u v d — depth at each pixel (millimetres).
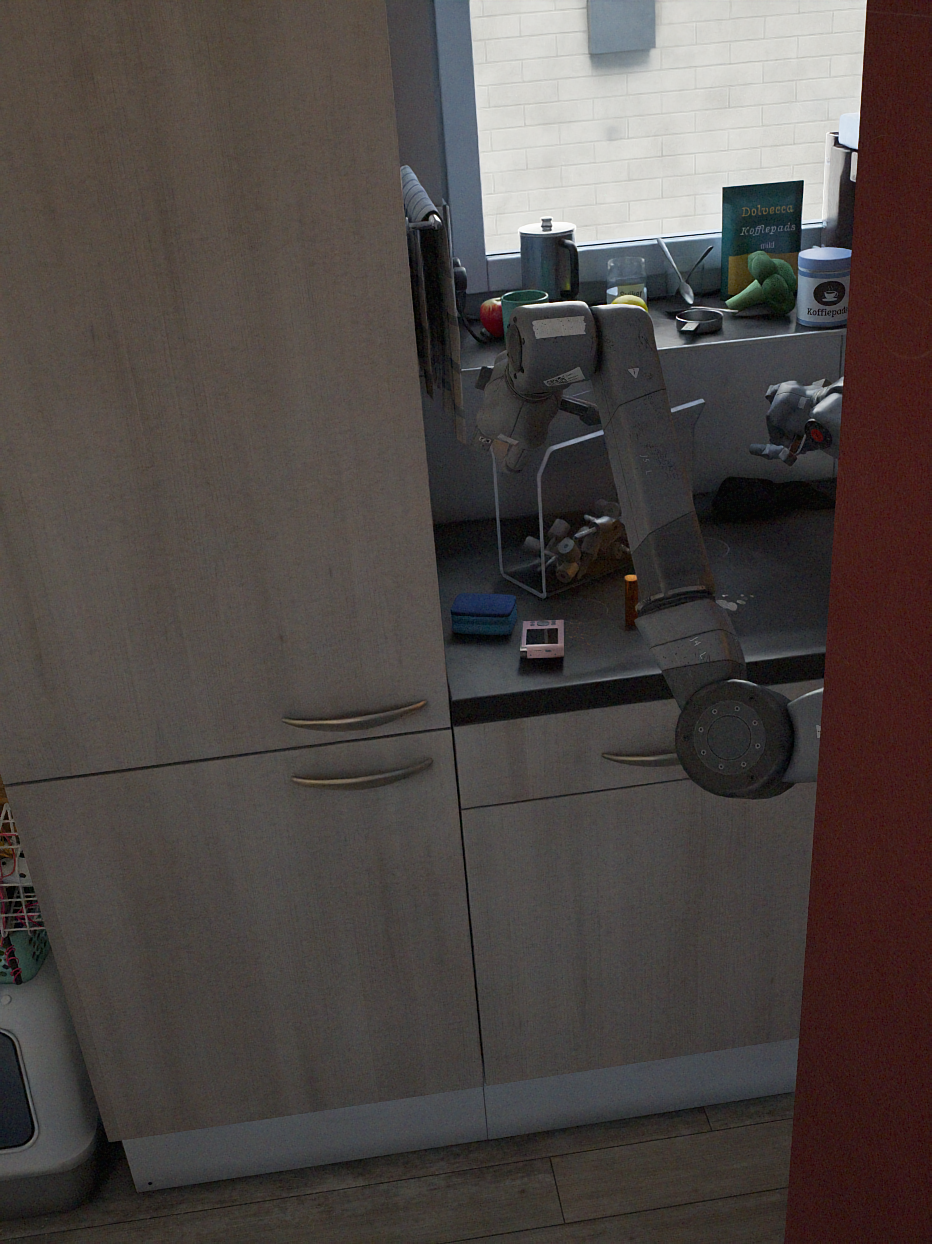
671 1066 2152
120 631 1602
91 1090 2102
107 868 1762
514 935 1907
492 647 1822
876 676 260
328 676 1668
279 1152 2129
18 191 1356
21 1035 1997
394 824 1788
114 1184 2155
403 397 1511
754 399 2192
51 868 1750
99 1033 1893
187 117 1344
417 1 1854
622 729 1763
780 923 1962
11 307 1409
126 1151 2085
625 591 1828
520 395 1335
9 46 1292
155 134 1347
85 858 1750
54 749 1667
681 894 1911
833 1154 325
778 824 1874
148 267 1408
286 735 1701
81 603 1579
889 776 260
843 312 2164
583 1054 2037
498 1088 2125
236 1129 2093
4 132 1328
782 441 1999
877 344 240
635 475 1212
